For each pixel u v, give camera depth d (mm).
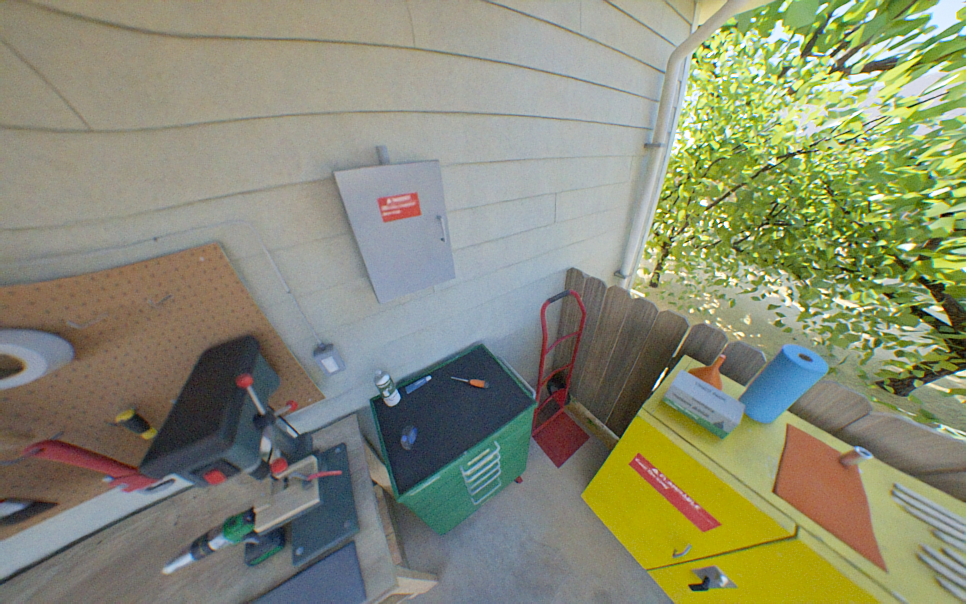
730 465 545
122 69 338
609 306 1306
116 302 417
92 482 502
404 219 682
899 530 388
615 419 1549
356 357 916
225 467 373
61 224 361
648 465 737
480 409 927
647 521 819
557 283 1502
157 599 468
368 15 503
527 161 977
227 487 701
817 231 1376
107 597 476
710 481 553
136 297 435
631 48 1009
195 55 380
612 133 1200
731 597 567
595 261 1674
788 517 426
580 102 989
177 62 370
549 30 771
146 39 340
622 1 865
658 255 2451
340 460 783
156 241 458
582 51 881
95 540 559
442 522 974
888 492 433
